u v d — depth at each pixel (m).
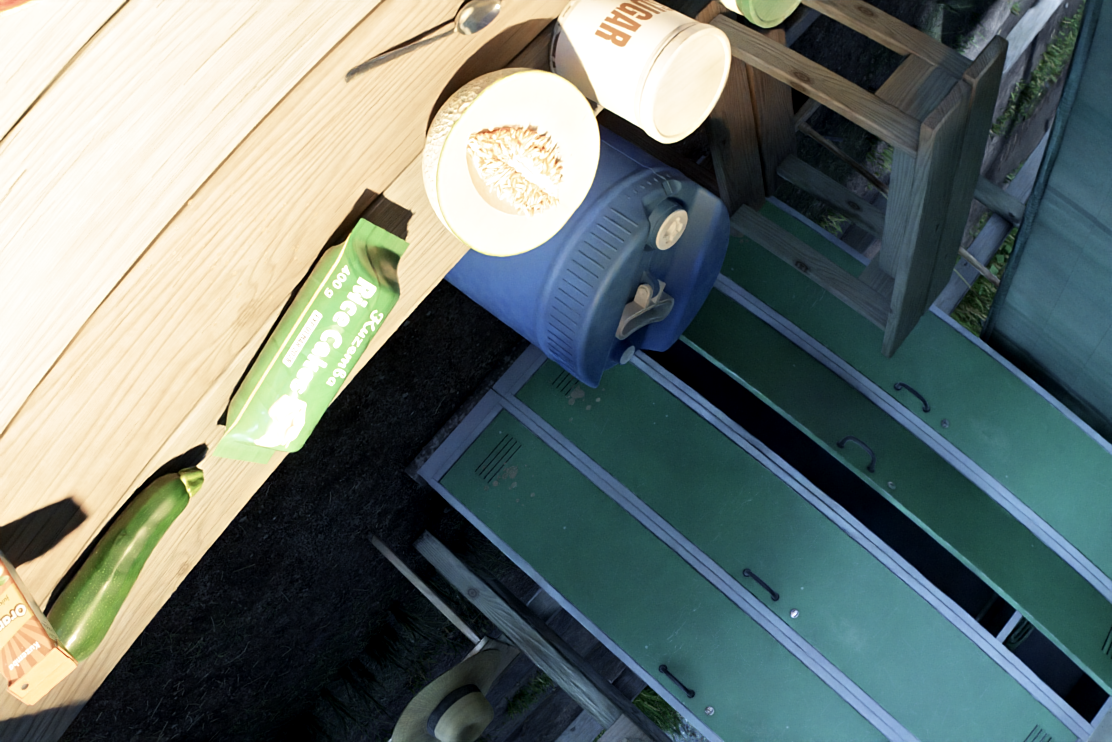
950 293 2.904
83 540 0.710
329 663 3.037
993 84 1.200
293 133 0.600
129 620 0.823
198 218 0.591
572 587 2.317
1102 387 1.964
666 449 2.324
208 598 2.285
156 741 2.542
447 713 2.425
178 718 2.550
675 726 6.581
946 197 1.388
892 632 2.047
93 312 0.584
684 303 1.468
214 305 0.656
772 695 2.103
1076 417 2.003
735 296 2.360
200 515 0.805
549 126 0.680
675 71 0.669
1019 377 2.074
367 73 0.607
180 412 0.703
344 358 0.698
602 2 0.683
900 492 1.985
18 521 0.642
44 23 0.414
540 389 2.468
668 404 2.350
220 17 0.493
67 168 0.490
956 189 1.407
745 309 2.341
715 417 2.304
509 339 2.522
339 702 3.121
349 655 3.110
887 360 2.195
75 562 0.722
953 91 1.136
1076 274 1.715
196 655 2.405
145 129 0.512
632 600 2.262
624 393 2.393
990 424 2.075
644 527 2.296
